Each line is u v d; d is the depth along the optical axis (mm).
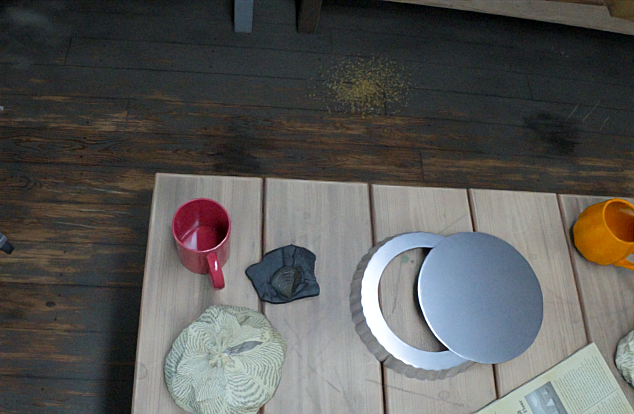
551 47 2287
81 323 1510
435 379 786
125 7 2034
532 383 798
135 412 710
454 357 778
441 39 2199
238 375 687
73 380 1439
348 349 792
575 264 912
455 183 1901
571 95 2179
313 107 1952
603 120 2148
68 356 1465
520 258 864
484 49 2213
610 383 815
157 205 846
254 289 811
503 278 844
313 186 901
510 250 867
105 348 1491
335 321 807
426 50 2159
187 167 1775
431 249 883
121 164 1745
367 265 822
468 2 2035
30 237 1594
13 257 1559
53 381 1429
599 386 811
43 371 1436
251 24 2018
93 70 1887
